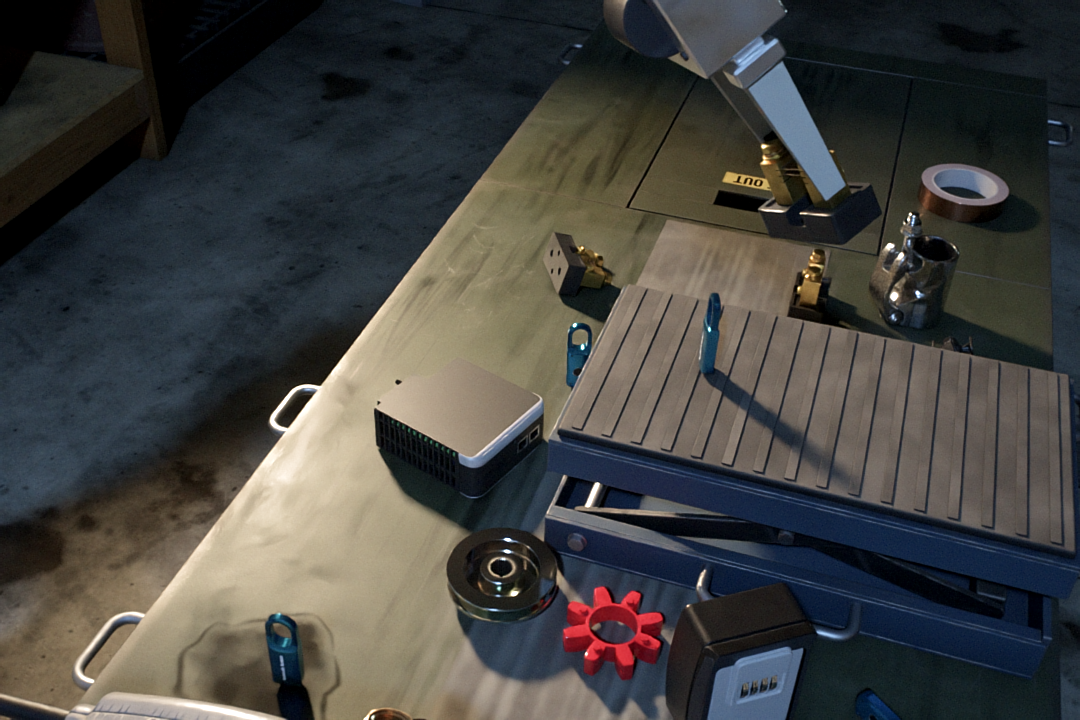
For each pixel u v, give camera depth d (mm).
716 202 2547
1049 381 999
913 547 882
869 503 879
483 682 905
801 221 769
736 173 1552
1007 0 3610
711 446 923
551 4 3478
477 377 1123
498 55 3179
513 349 1238
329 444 1113
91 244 2389
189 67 2826
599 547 990
